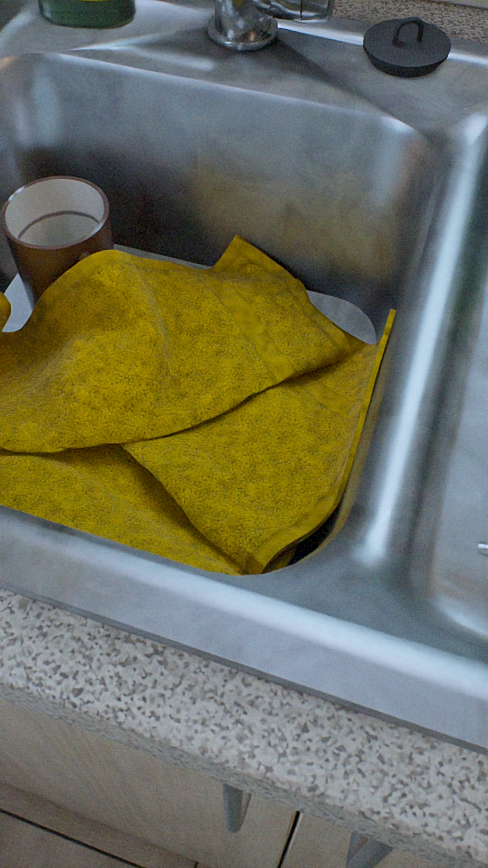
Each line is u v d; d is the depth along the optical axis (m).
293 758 0.293
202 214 0.632
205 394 0.560
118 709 0.304
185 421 0.549
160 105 0.571
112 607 0.325
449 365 0.398
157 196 0.634
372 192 0.564
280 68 0.556
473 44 0.572
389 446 0.370
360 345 0.610
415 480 0.359
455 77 0.547
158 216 0.649
